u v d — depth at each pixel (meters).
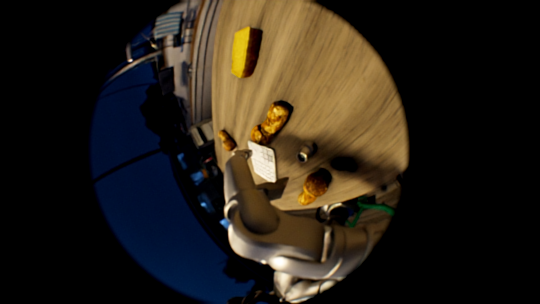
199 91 1.808
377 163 0.073
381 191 0.345
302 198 0.216
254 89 0.229
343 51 0.052
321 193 0.152
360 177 0.109
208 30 0.724
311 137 0.176
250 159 0.420
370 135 0.078
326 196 0.192
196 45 0.874
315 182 0.160
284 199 0.355
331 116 0.127
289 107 0.184
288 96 0.173
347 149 0.122
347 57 0.054
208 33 0.776
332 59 0.075
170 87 1.286
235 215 0.079
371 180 0.086
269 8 0.061
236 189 0.117
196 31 0.648
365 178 0.099
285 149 0.246
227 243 5.023
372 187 0.084
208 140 2.136
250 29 0.106
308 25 0.057
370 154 0.085
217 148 0.767
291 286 0.061
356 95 0.076
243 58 0.162
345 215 0.209
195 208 5.492
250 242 0.055
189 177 7.046
